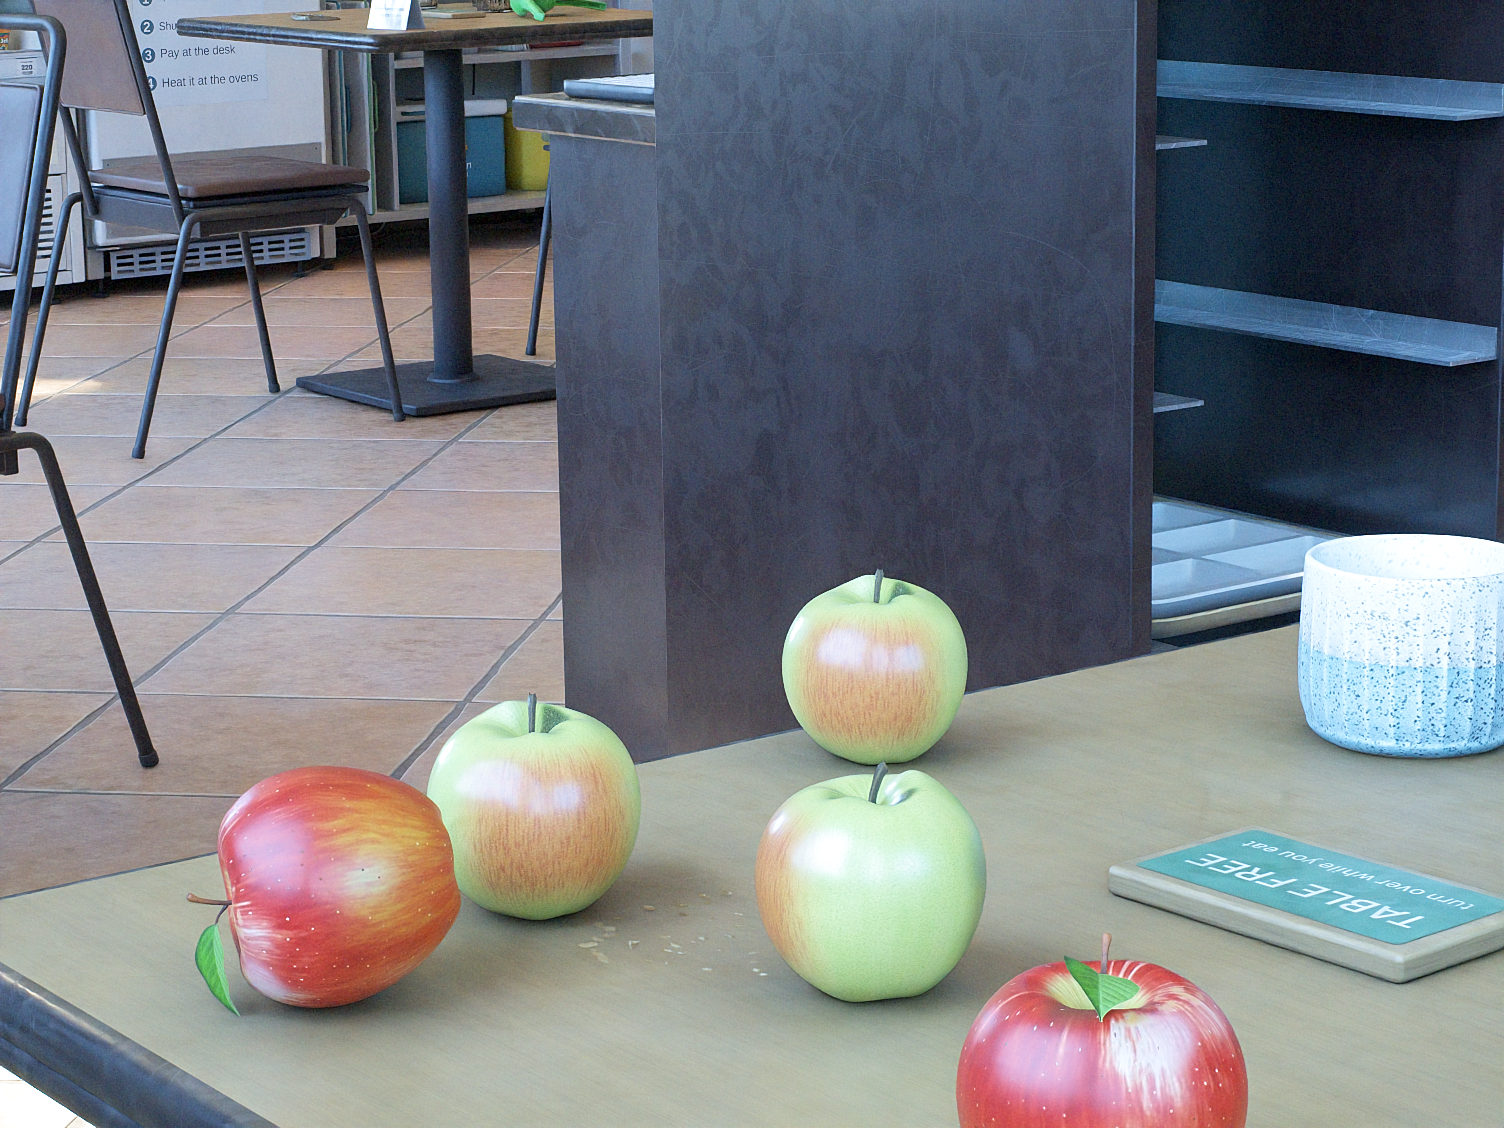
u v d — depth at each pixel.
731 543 2.439
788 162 2.324
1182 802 1.345
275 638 4.718
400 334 7.438
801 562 2.376
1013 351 2.165
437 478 5.829
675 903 1.231
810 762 1.409
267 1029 1.110
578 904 1.206
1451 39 2.275
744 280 2.383
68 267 7.938
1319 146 2.384
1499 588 1.383
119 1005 1.134
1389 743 1.395
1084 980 0.896
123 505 5.641
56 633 4.765
